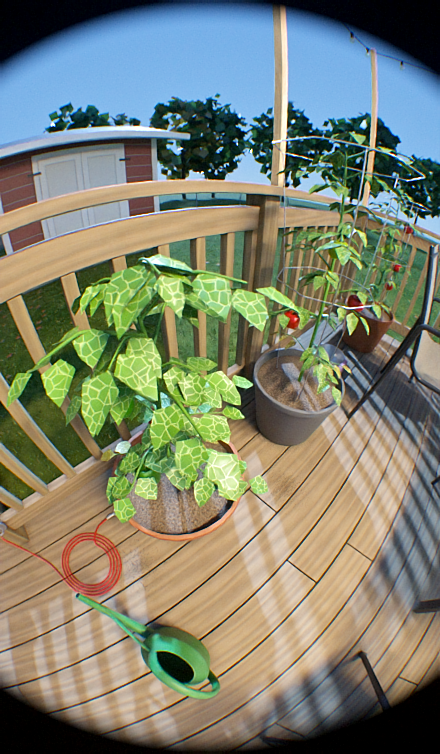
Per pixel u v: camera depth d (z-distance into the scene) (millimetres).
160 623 513
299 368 1013
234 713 240
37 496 659
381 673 254
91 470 783
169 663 397
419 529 670
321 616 504
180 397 338
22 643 331
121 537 738
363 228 1406
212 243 4241
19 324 405
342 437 1061
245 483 509
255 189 576
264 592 599
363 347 1522
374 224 1340
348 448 1014
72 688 244
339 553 675
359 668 305
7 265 327
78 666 328
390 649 324
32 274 375
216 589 615
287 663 386
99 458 788
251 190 570
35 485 619
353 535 717
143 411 594
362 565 620
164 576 644
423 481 830
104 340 269
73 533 722
